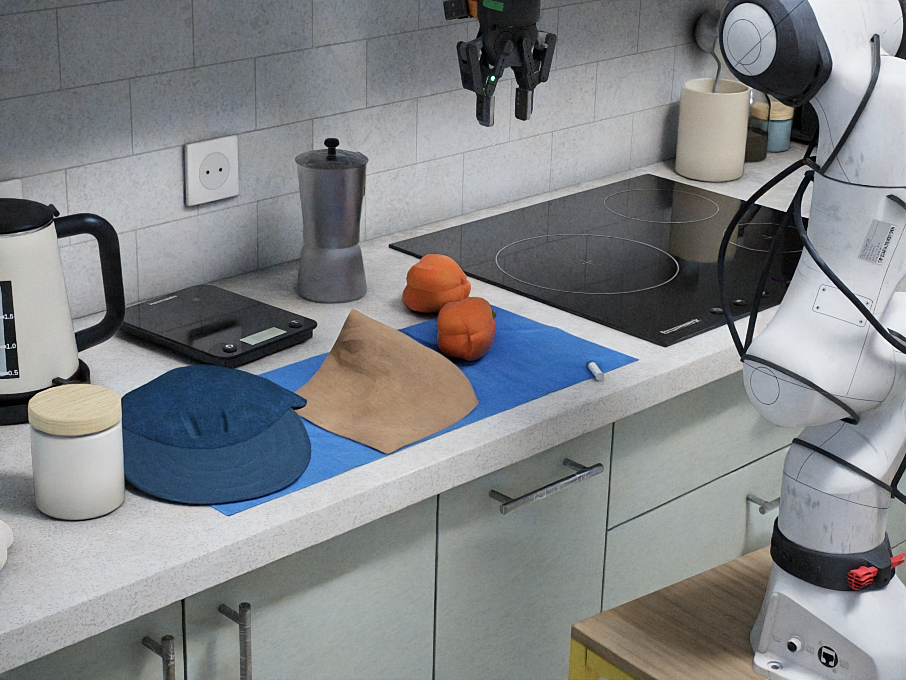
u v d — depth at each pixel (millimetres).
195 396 1922
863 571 1757
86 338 2025
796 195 1697
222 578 1704
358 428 1946
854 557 1775
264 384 1951
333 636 1903
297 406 1929
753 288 2411
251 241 2422
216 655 1785
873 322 1657
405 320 2276
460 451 1907
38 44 2099
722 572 2023
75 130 2170
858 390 1687
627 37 2870
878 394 1716
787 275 2466
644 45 2907
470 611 2062
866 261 1661
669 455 2265
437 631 2028
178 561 1662
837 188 1655
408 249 2528
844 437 1779
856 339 1669
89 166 2199
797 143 3167
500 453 1954
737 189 2881
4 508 1754
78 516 1728
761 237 2625
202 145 2302
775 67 1626
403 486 1854
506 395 2052
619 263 2495
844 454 1765
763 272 1732
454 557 2012
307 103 2424
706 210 2746
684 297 2369
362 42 2464
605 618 1919
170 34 2230
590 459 2145
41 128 2134
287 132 2413
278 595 1824
